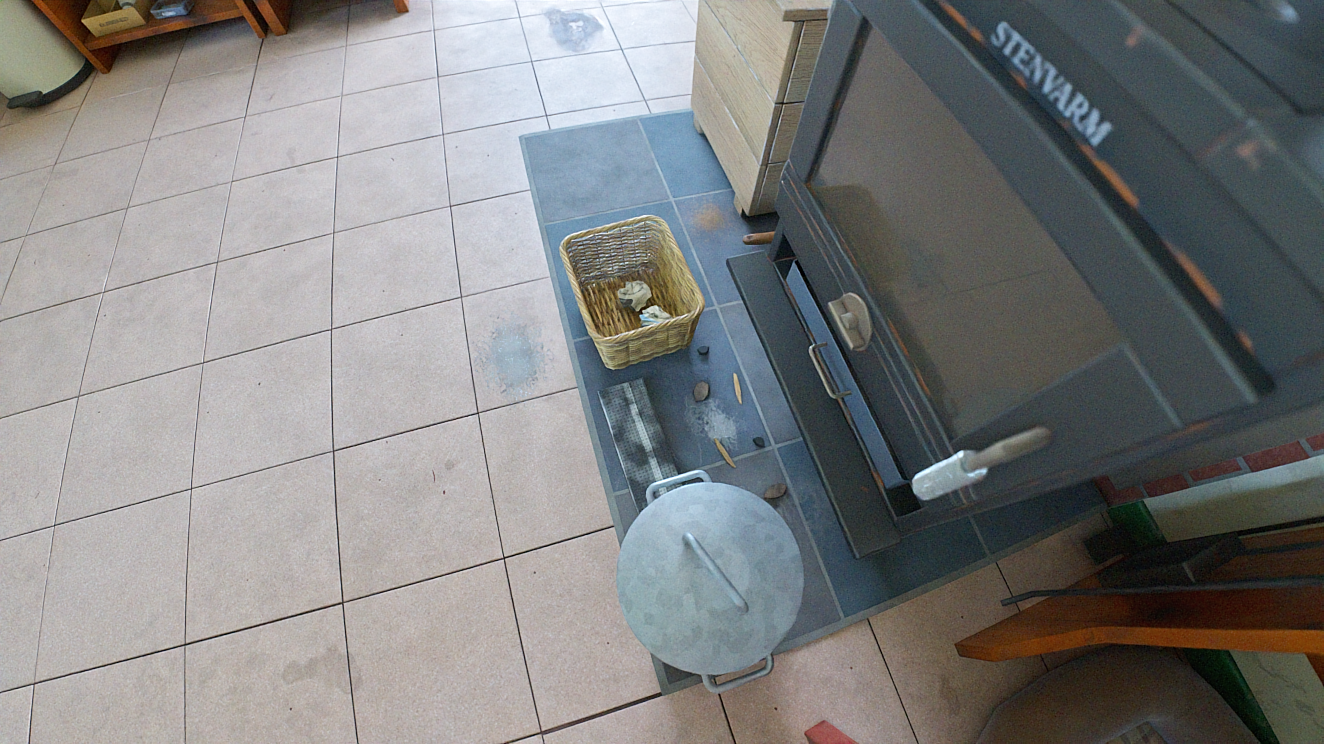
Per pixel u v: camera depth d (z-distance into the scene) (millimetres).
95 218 951
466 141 1112
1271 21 239
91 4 1101
